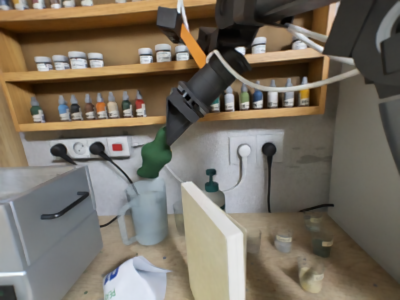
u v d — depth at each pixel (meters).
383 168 0.376
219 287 0.230
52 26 0.515
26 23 0.496
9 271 0.295
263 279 0.381
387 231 0.379
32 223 0.307
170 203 0.653
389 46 0.124
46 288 0.330
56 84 0.582
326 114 0.552
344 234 0.488
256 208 0.634
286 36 0.508
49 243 0.335
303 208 0.622
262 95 0.504
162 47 0.485
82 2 0.482
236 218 0.576
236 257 0.202
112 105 0.531
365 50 0.136
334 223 0.529
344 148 0.480
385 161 0.372
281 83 0.535
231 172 0.612
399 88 0.134
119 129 0.607
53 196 0.344
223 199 0.497
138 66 0.482
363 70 0.138
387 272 0.389
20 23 0.496
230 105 0.511
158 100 0.570
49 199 0.336
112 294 0.330
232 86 0.546
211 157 0.606
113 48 0.547
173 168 0.624
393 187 0.359
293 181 0.604
